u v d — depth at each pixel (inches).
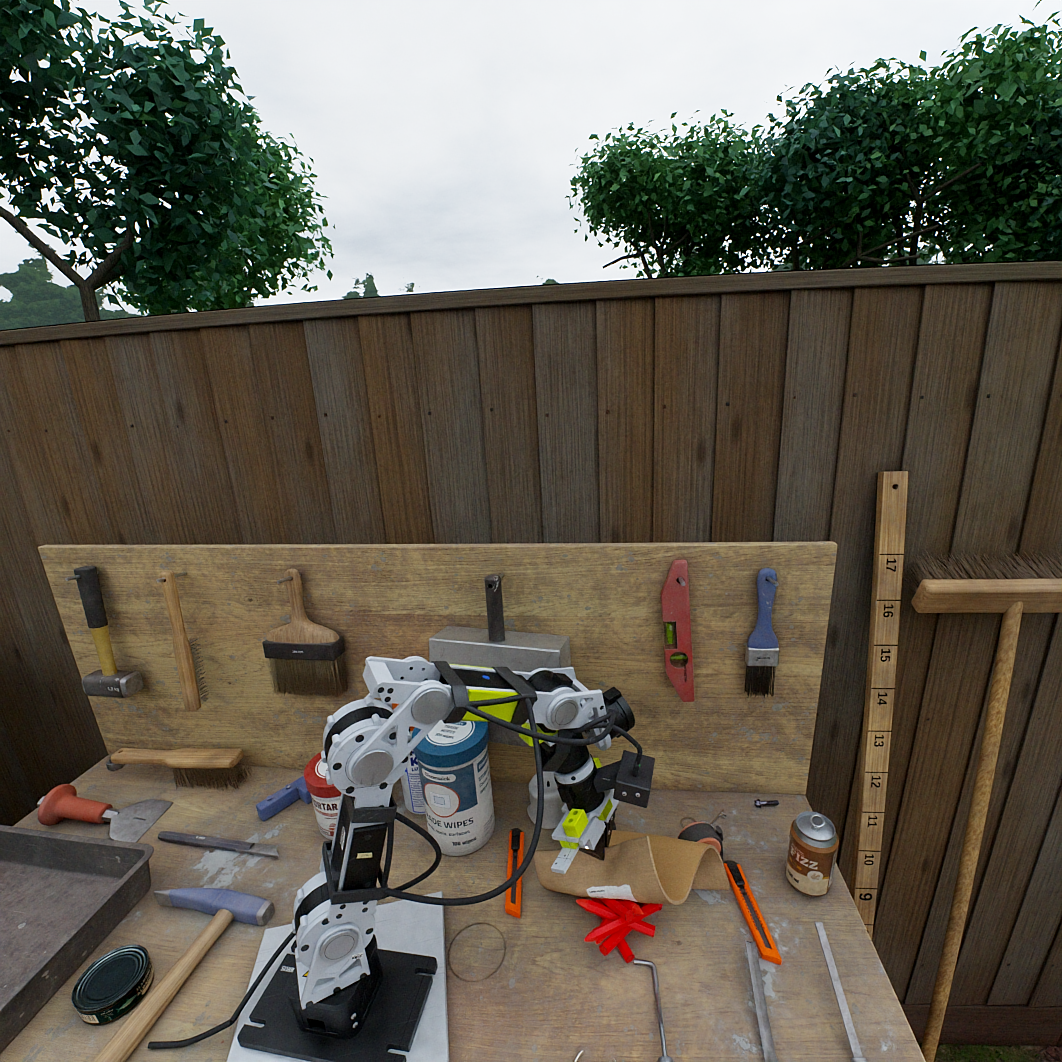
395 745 21.10
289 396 36.29
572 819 26.21
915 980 44.99
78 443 39.31
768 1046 22.13
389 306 33.52
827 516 34.55
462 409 35.23
